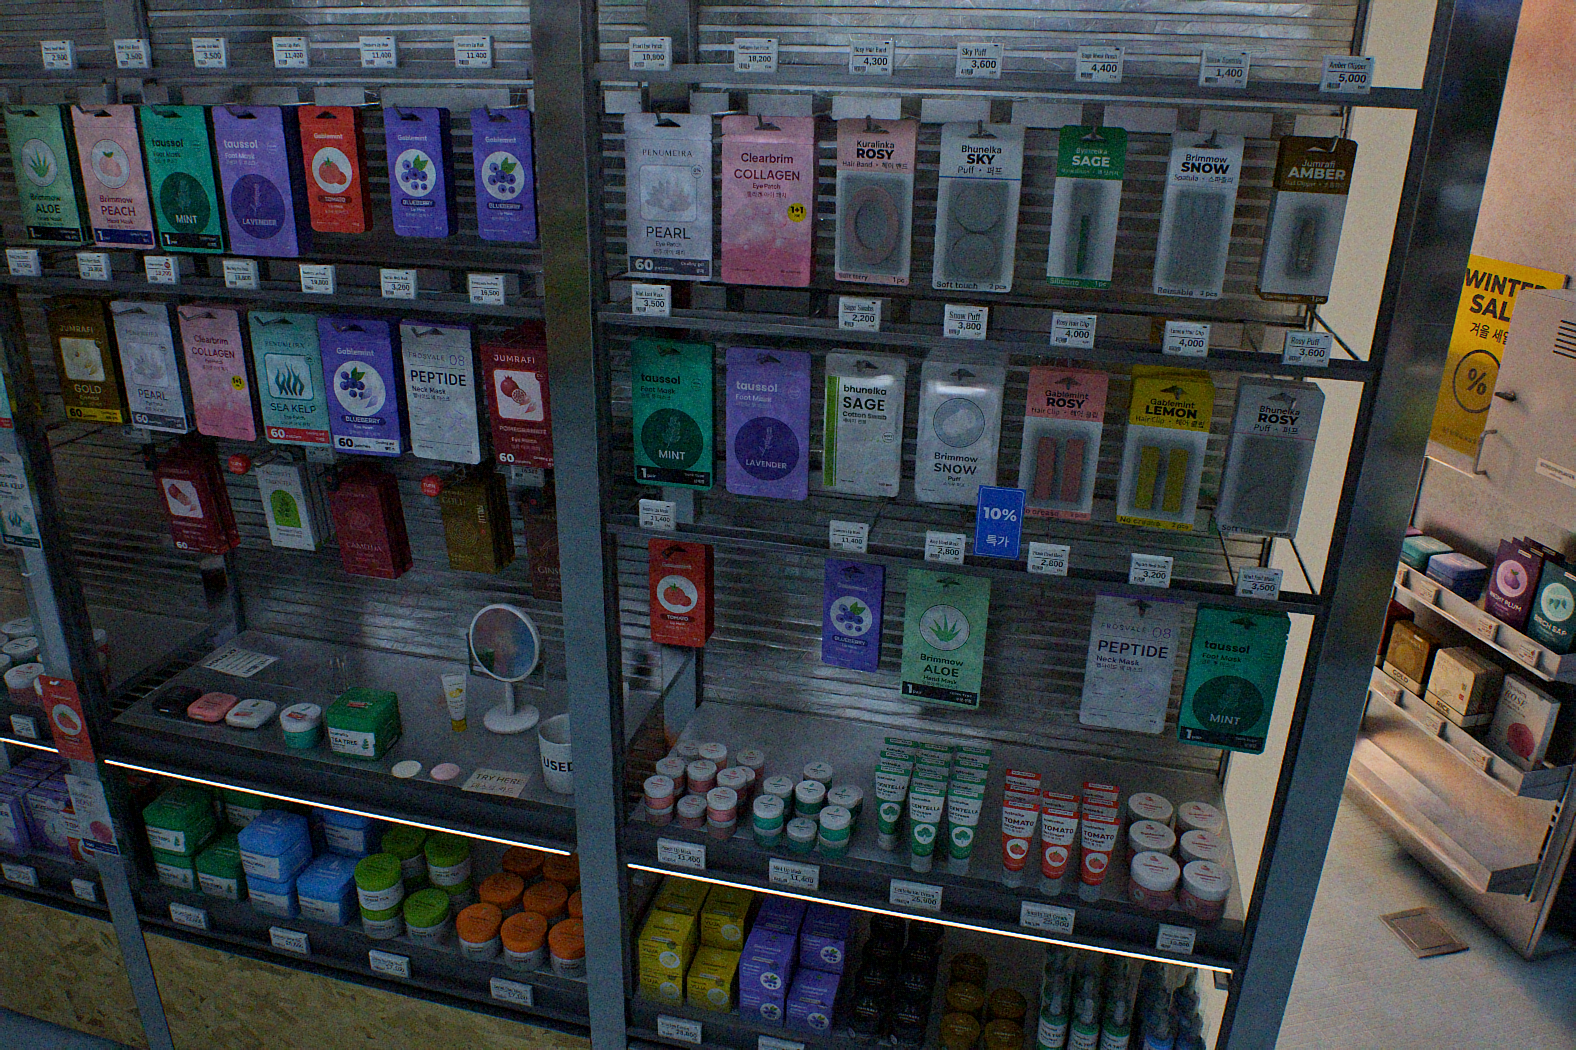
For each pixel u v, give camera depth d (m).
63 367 1.649
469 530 1.767
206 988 1.982
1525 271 2.343
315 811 2.058
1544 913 2.390
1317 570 1.354
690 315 1.323
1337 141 1.160
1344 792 3.049
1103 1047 1.600
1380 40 1.296
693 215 1.325
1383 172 1.235
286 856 1.866
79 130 1.492
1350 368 1.169
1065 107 1.456
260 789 1.760
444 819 1.707
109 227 1.534
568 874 1.944
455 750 1.799
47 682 1.771
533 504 1.609
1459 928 2.556
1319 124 1.391
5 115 1.514
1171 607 1.375
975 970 1.772
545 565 1.715
